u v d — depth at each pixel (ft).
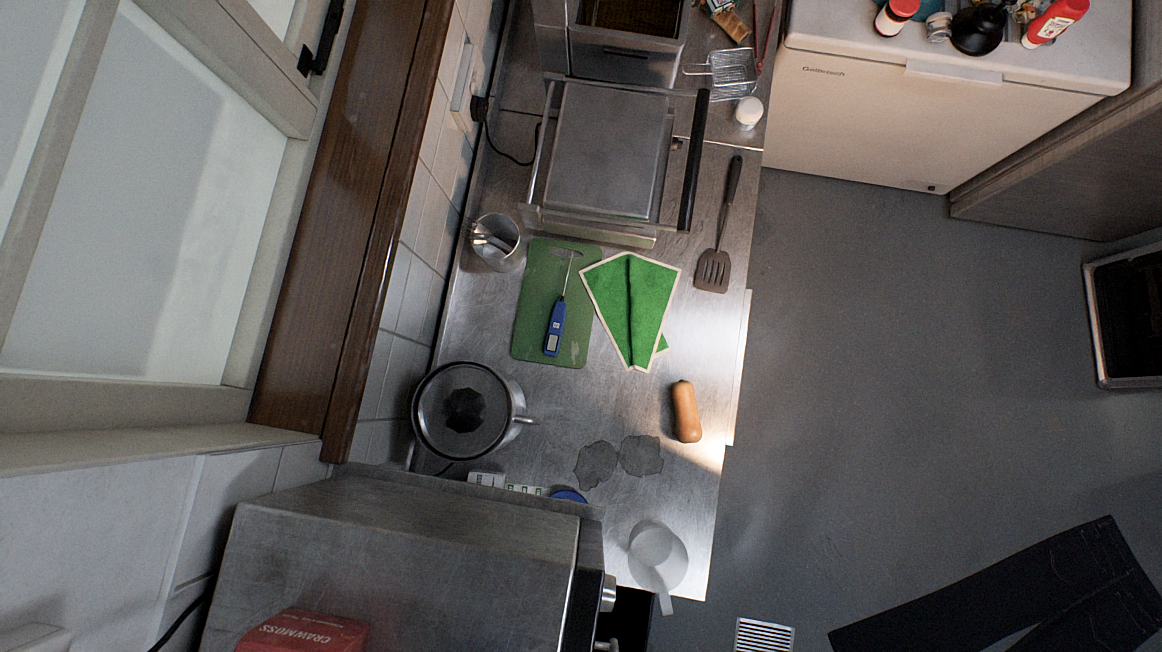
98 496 1.596
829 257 7.606
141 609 1.832
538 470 4.324
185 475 1.932
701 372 4.437
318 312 2.950
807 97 5.968
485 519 2.469
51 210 1.842
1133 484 7.105
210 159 2.496
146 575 1.829
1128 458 7.157
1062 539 6.988
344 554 2.026
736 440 7.224
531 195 4.151
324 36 3.066
